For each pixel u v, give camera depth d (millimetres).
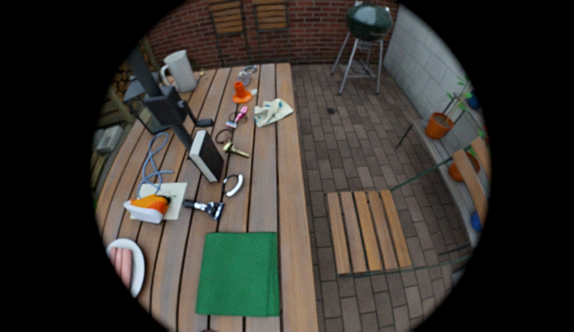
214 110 761
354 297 966
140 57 328
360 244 699
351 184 1377
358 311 924
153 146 658
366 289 986
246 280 406
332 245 1139
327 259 1091
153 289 390
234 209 512
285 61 2377
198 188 563
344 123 1748
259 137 664
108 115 1707
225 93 830
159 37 1886
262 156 615
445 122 1086
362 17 1375
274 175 571
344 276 1033
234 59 2296
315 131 1697
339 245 700
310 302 383
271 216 498
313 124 1751
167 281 404
